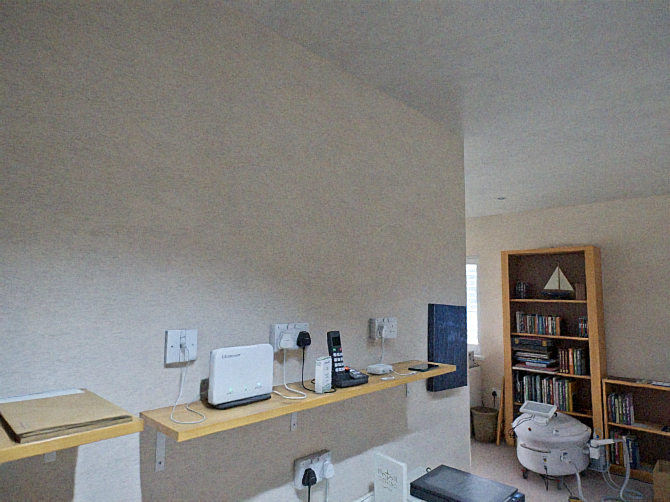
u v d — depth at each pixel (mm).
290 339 1379
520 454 3584
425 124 2198
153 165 1152
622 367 3976
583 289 4023
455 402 2235
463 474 1762
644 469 3625
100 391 1023
